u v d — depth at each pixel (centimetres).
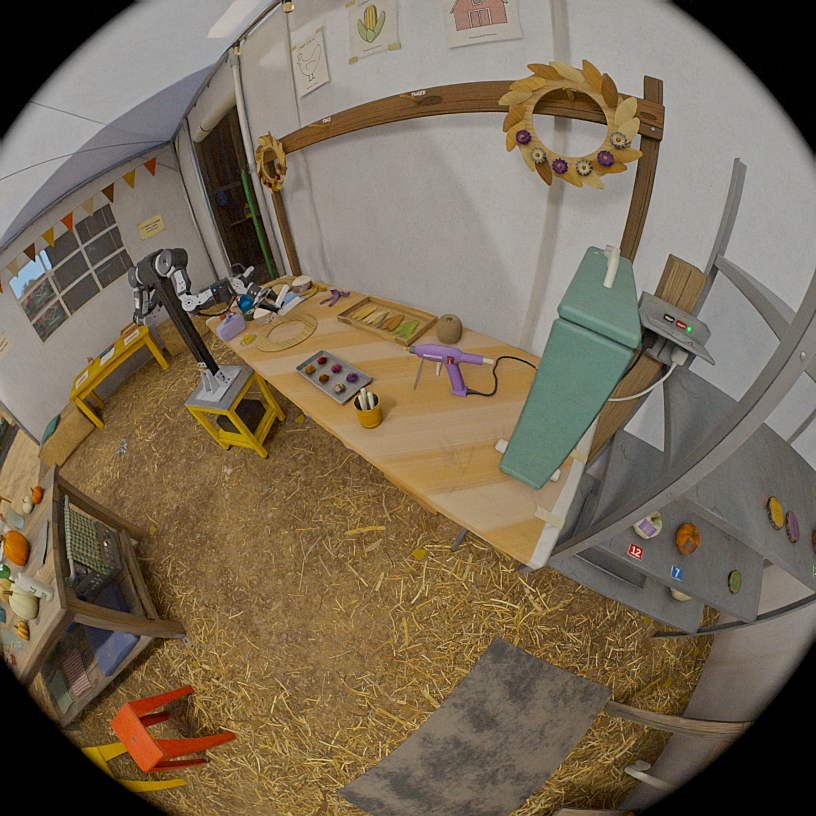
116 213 137.6
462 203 70.9
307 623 88.7
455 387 72.5
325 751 44.9
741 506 22.4
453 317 86.6
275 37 39.6
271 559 108.7
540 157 39.3
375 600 96.5
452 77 40.8
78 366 165.1
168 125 104.6
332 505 128.4
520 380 76.4
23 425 103.1
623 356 24.6
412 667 75.4
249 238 380.4
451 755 43.6
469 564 104.7
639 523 49.7
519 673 67.4
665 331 36.0
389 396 75.6
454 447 63.0
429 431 66.7
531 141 38.6
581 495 91.5
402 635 85.5
